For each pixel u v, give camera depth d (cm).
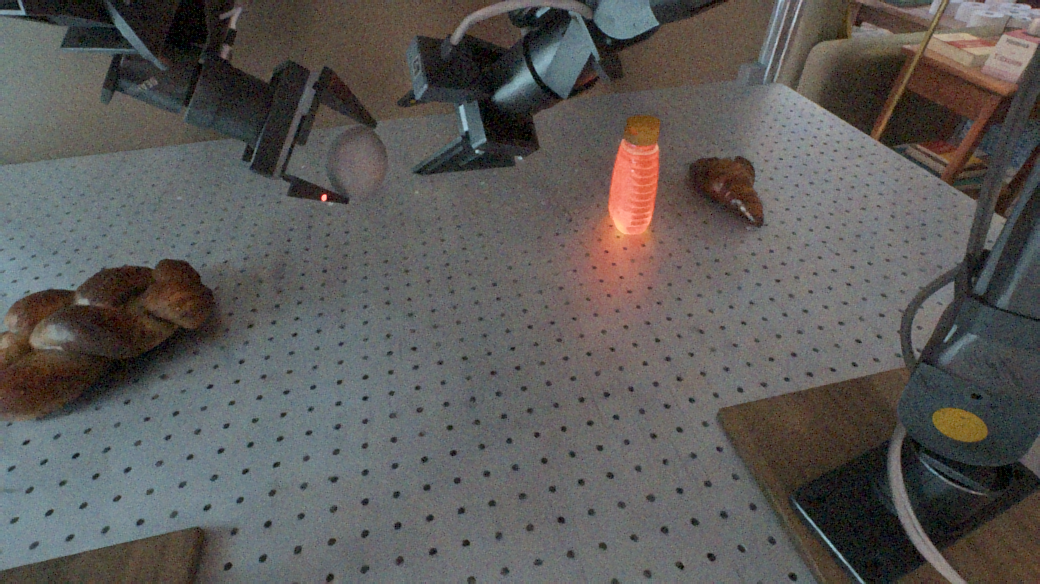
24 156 83.9
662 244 64.3
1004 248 25.4
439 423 45.6
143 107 83.1
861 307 55.3
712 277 59.4
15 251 66.2
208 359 51.8
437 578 36.2
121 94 81.1
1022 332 25.8
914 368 33.9
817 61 198.0
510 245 64.8
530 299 57.3
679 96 98.9
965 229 65.2
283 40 81.2
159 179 79.4
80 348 46.8
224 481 42.0
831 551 35.4
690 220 68.0
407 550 37.6
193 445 44.5
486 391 48.1
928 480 33.8
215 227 69.3
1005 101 162.0
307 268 62.3
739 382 48.2
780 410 44.5
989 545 35.9
